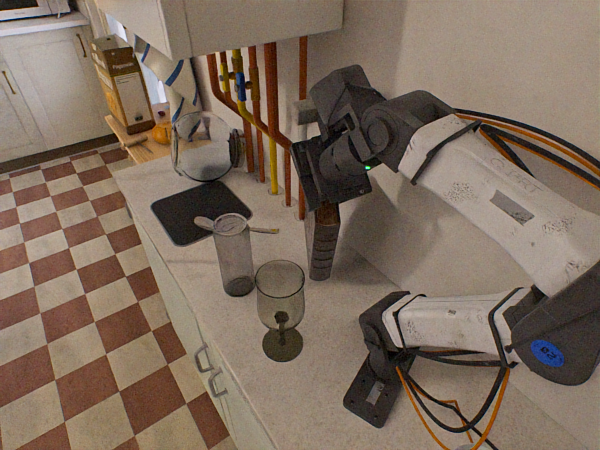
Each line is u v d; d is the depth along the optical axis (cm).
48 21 233.8
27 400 146.8
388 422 57.2
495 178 32.5
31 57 235.7
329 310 72.8
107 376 154.2
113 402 146.2
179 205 97.3
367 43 59.8
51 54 240.7
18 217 231.7
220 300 74.6
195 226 91.1
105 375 154.6
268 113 71.3
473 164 33.5
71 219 230.0
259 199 99.8
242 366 64.0
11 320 174.7
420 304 49.2
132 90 130.9
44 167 274.8
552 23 38.7
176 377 154.0
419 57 53.0
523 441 55.2
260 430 65.8
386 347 55.1
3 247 211.4
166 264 82.6
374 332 54.5
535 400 59.3
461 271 61.8
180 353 162.1
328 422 57.2
